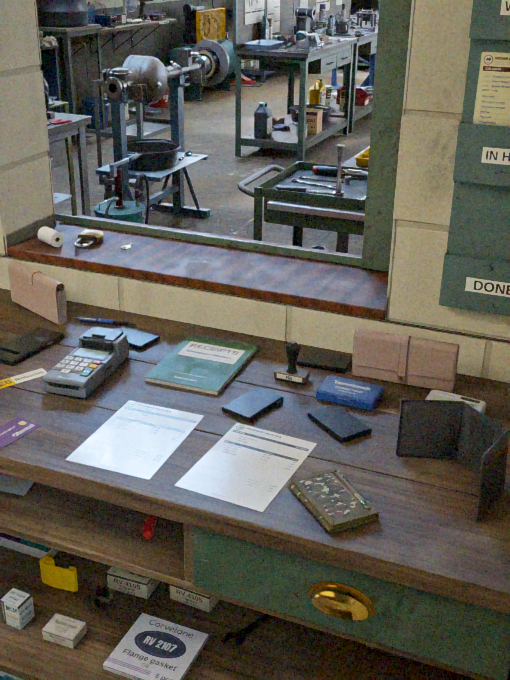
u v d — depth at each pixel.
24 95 1.956
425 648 1.209
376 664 1.642
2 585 1.835
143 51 9.456
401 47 1.671
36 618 1.747
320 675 1.615
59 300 1.823
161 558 1.407
